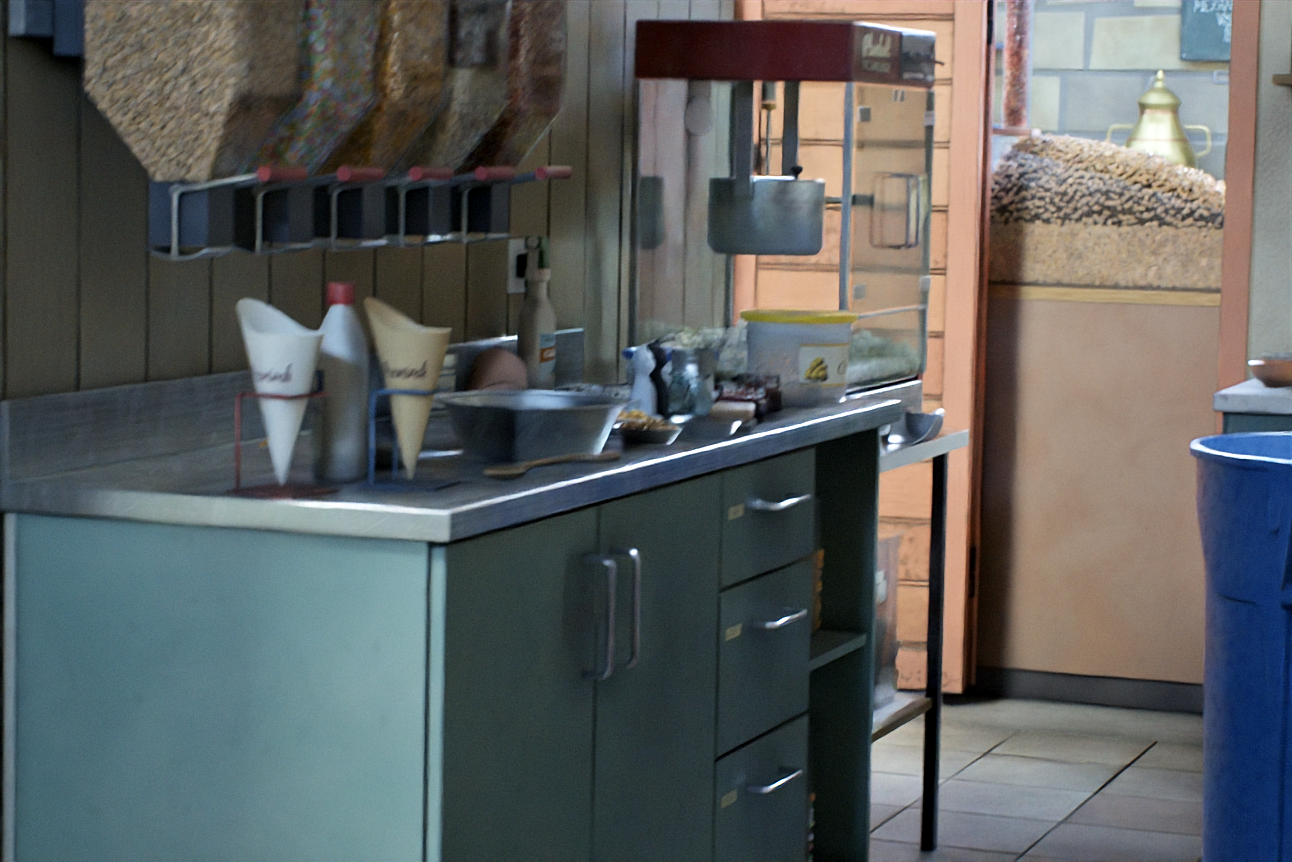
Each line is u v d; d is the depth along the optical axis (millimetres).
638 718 3961
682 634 4099
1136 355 7098
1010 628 7249
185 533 3482
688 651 4124
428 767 3404
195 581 3482
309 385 3472
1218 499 5082
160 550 3495
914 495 7137
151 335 3865
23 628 3565
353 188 3917
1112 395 7124
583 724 3784
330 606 3426
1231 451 5377
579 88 5132
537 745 3650
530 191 4964
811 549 4606
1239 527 5031
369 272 4431
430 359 3550
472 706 3466
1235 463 5013
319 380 3600
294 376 3451
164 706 3508
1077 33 12426
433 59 3948
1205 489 5132
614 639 3867
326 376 3593
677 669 4088
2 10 3515
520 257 4912
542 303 4793
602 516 3807
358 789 3432
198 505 3462
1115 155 7145
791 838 4588
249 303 3503
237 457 3467
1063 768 6450
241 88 3479
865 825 5027
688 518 4097
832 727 5034
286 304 4198
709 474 4174
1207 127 12277
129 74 3510
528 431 3889
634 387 4428
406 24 3869
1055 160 7176
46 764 3568
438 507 3390
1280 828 5017
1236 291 6636
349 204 3920
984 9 7004
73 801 3559
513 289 4915
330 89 3691
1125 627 7155
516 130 4262
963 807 6046
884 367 5402
